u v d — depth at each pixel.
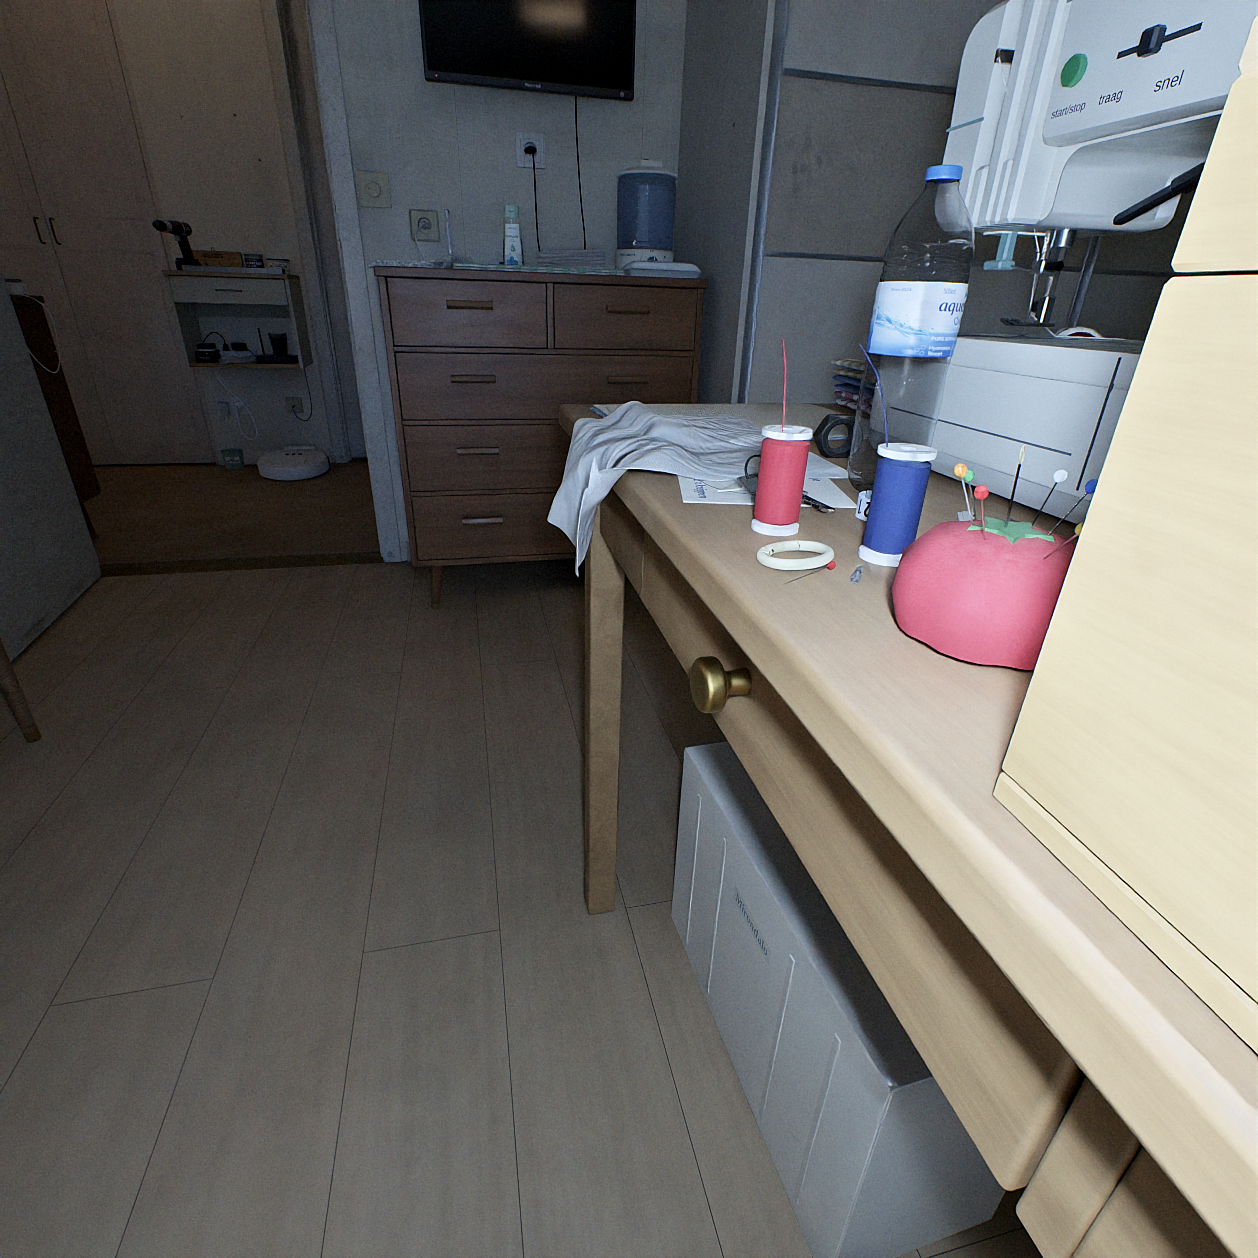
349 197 1.866
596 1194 0.707
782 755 0.325
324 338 3.378
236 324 3.279
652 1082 0.810
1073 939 0.131
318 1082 0.799
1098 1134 0.167
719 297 1.777
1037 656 0.214
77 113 2.832
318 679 1.621
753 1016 0.753
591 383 1.787
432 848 1.140
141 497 2.948
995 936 0.148
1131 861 0.130
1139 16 0.345
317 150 3.111
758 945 0.719
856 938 0.270
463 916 1.017
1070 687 0.142
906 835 0.177
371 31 1.737
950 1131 0.572
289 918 1.005
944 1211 0.650
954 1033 0.215
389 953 0.957
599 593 0.792
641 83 1.916
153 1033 0.845
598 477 0.446
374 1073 0.810
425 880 1.077
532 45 1.733
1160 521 0.120
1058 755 0.146
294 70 2.973
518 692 1.595
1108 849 0.135
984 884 0.150
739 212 1.616
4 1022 0.852
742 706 0.371
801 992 0.634
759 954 0.720
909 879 0.232
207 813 1.199
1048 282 0.478
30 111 2.798
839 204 1.620
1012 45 0.429
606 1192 0.709
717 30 1.663
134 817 1.185
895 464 0.297
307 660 1.702
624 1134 0.759
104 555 2.312
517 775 1.319
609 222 2.048
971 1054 0.208
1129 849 0.130
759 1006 0.734
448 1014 0.879
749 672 0.357
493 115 1.870
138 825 1.168
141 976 0.914
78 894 1.033
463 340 1.673
